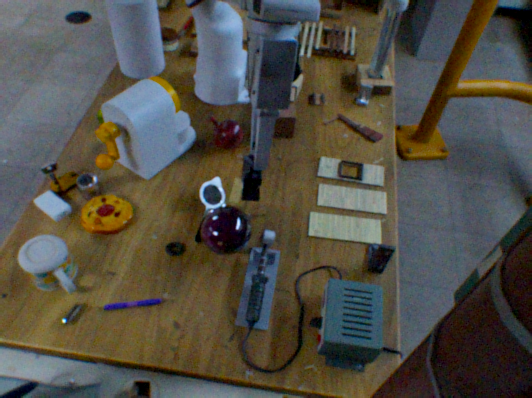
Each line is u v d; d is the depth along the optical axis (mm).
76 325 873
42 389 816
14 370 835
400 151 2325
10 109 2383
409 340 1724
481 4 1735
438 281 1888
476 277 547
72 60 2665
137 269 954
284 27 566
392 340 888
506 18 3224
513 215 2125
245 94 1305
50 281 884
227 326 888
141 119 974
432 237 2023
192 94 1309
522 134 2477
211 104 1286
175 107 1041
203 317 897
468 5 2560
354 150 1204
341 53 1454
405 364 461
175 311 901
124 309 898
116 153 1021
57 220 1015
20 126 2310
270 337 879
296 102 1311
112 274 943
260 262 930
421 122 2252
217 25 1118
